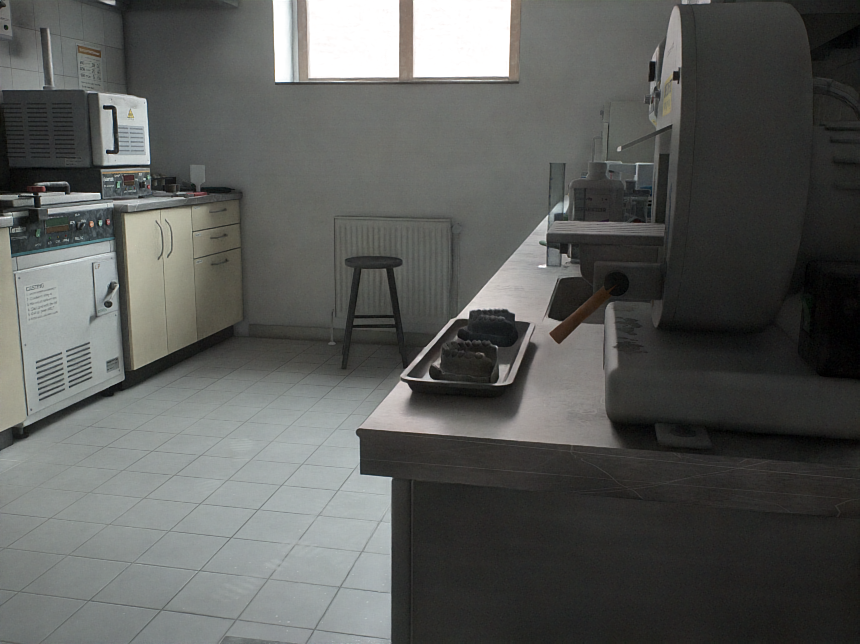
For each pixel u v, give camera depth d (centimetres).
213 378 411.8
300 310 495.7
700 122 63.6
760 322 71.8
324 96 467.5
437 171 463.0
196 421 346.1
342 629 196.3
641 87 433.0
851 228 69.1
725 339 77.3
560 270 158.3
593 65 435.6
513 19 466.9
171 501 267.0
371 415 69.8
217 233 462.9
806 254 70.8
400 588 68.8
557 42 437.0
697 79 64.3
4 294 298.2
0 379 298.3
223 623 198.3
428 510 66.8
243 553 232.9
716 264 66.6
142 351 391.7
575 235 75.0
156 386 396.8
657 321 75.9
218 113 482.0
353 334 490.9
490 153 455.2
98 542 238.6
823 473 59.9
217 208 461.4
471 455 65.1
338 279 476.1
